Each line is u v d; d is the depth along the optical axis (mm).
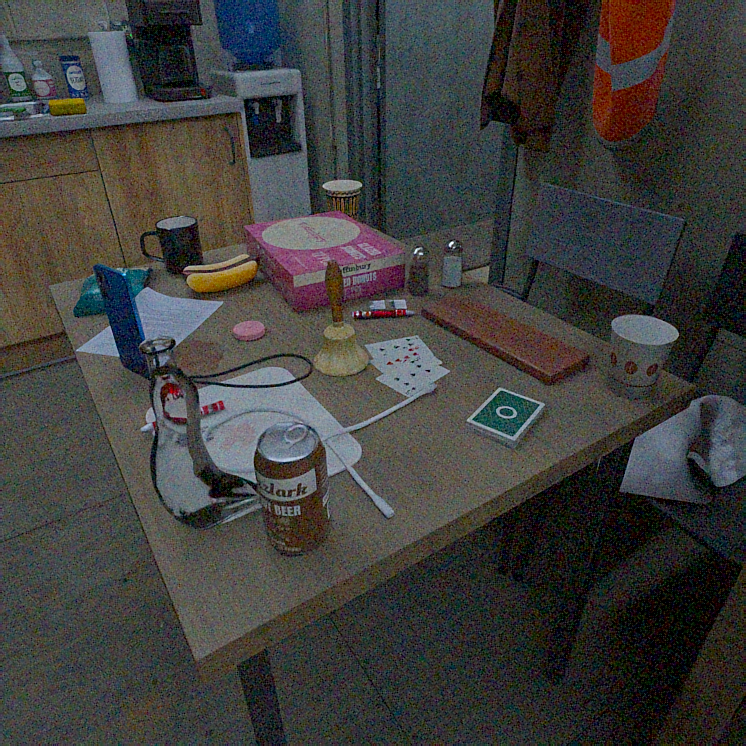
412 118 2431
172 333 925
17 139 1856
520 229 1762
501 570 1395
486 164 2751
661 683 1173
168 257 1114
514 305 990
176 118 2049
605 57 1249
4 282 2019
